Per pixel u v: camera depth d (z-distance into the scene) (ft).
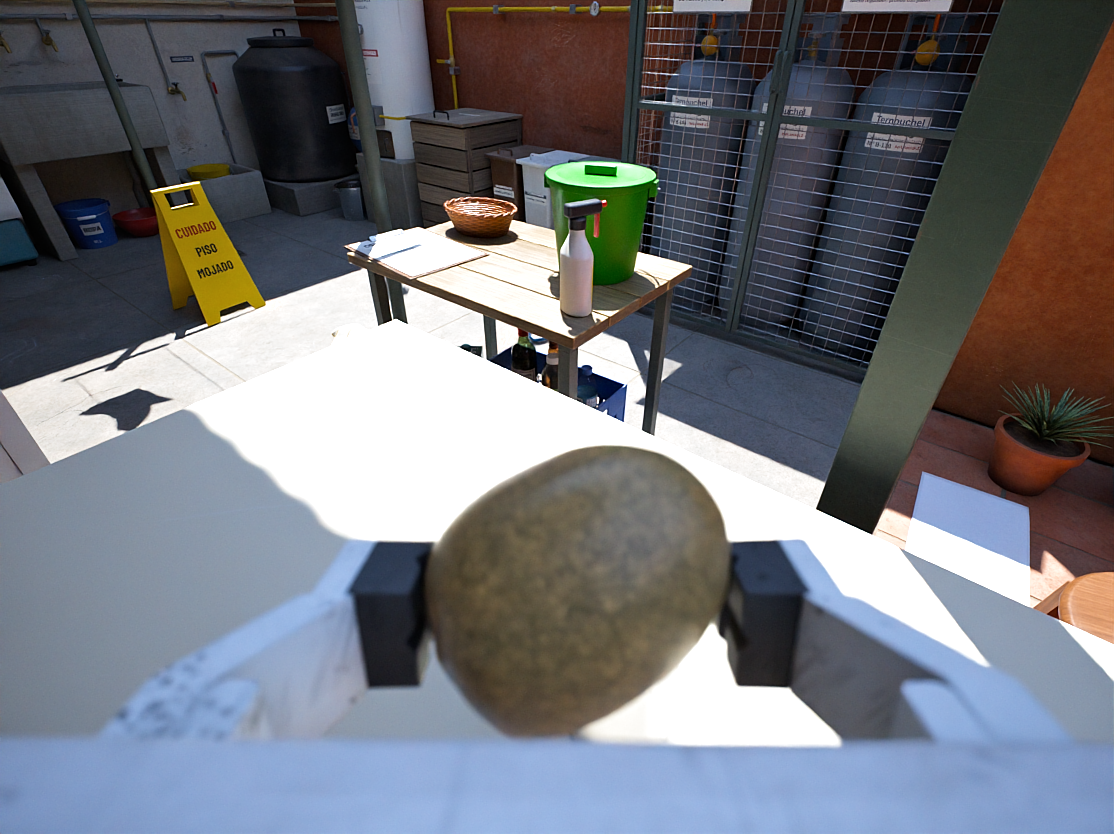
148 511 1.704
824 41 7.111
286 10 13.989
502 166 10.500
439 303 9.526
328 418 2.105
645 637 0.231
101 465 1.877
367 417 2.111
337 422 2.084
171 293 9.056
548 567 0.228
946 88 6.045
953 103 6.050
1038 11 1.155
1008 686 0.203
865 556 1.579
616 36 9.373
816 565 0.281
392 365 2.428
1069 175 5.309
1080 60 1.149
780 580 0.271
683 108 7.290
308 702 0.252
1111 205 5.223
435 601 0.250
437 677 1.282
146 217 12.655
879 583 1.504
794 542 0.302
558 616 0.222
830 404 7.101
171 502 1.736
